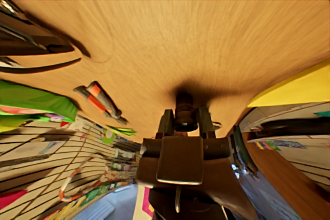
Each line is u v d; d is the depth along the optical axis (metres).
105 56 0.084
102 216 1.909
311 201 1.272
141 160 0.080
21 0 0.067
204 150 0.071
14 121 0.157
